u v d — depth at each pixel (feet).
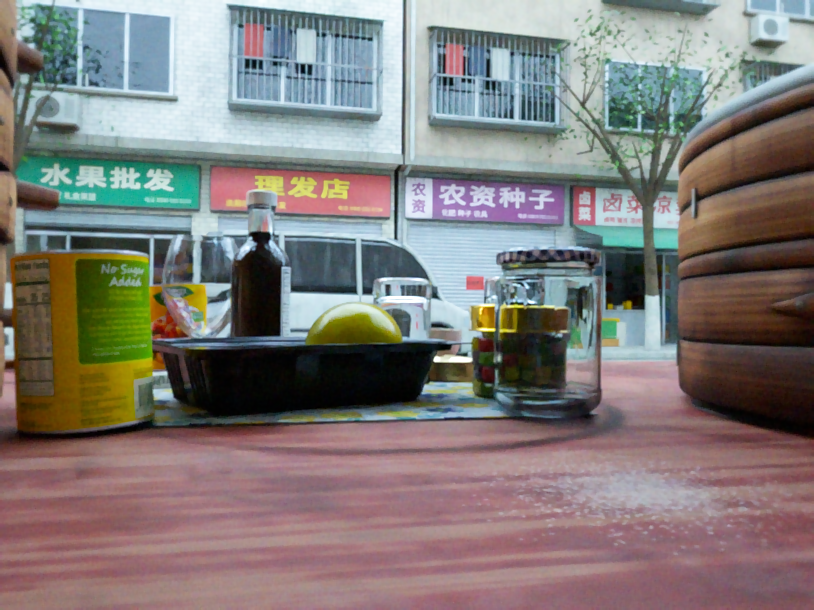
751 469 1.004
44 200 1.693
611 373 2.713
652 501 0.824
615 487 0.890
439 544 0.661
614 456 1.089
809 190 1.264
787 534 0.702
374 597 0.535
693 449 1.153
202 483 0.891
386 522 0.730
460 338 2.901
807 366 1.262
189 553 0.630
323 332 1.638
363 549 0.645
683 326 1.753
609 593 0.547
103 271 1.231
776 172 1.340
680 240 1.791
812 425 1.352
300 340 1.989
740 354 1.430
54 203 1.722
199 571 0.586
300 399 1.518
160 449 1.111
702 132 1.615
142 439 1.197
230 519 0.735
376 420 1.409
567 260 1.420
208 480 0.907
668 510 0.786
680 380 1.797
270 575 0.579
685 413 1.590
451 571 0.592
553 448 1.151
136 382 1.279
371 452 1.103
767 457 1.092
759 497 0.847
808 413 1.260
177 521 0.727
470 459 1.056
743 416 1.532
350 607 0.517
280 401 1.488
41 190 1.684
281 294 2.173
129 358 1.266
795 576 0.587
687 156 1.713
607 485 0.900
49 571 0.583
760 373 1.367
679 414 1.572
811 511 0.787
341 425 1.370
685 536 0.692
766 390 1.351
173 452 1.088
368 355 1.599
